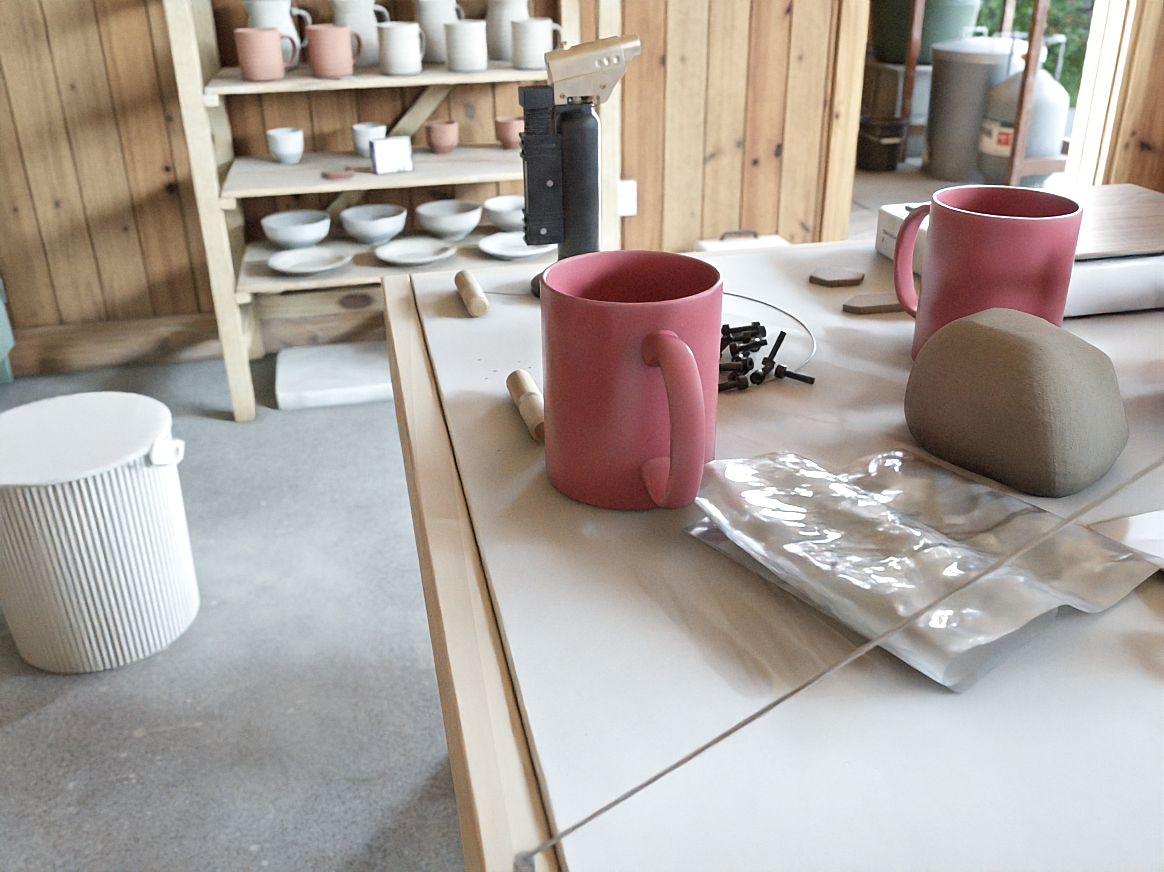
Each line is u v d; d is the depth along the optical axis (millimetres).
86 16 2312
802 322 684
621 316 422
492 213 2527
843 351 636
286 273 2302
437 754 1377
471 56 2173
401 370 622
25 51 2314
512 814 306
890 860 286
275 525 1921
